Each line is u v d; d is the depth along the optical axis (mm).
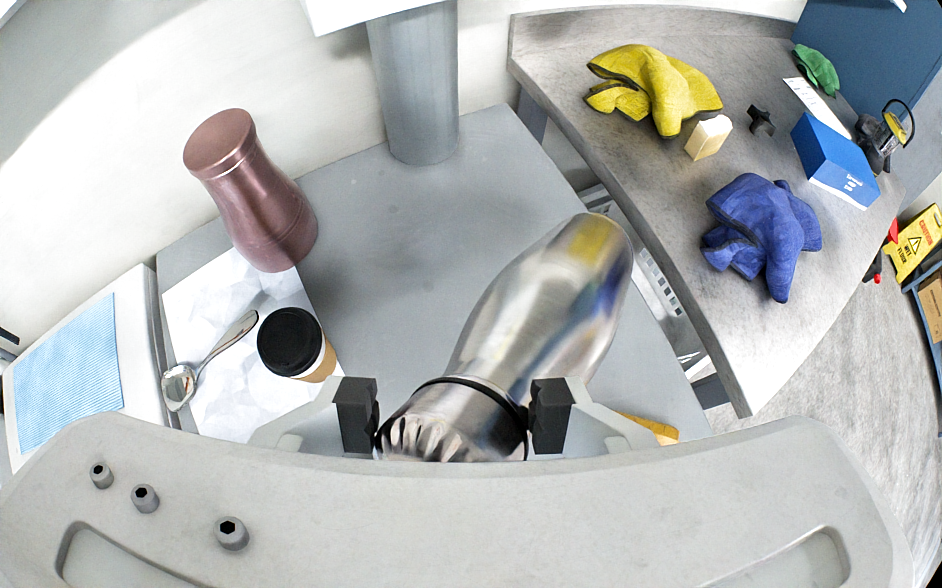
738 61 631
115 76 302
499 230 513
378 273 493
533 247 217
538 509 61
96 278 539
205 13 317
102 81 293
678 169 493
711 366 1269
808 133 480
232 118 339
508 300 163
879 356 1200
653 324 461
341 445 110
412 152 529
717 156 507
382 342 460
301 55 444
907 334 1221
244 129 331
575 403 106
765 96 587
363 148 654
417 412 108
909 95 388
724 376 404
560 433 109
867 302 1328
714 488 58
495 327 150
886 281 1372
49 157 306
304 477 66
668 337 1112
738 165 502
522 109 676
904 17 257
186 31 321
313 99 519
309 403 105
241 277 494
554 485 66
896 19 292
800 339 392
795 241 365
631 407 424
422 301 478
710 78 589
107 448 60
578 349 154
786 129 550
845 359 1223
